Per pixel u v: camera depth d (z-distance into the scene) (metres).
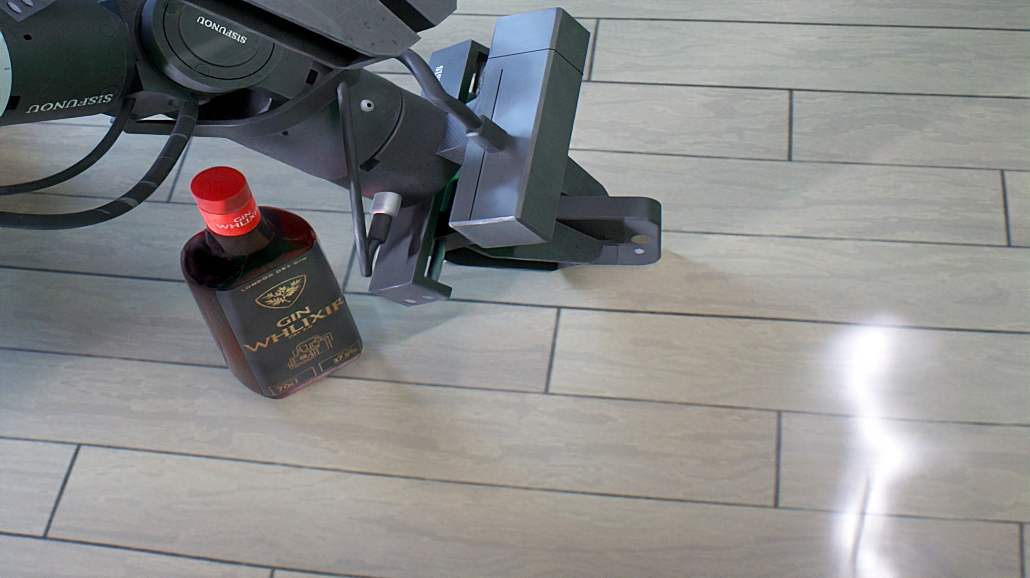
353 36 0.463
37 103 0.597
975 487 0.654
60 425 0.736
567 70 0.676
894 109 0.812
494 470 0.691
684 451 0.686
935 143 0.792
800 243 0.759
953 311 0.719
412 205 0.696
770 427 0.689
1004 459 0.661
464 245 0.691
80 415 0.739
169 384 0.746
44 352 0.768
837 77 0.833
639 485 0.676
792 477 0.669
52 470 0.719
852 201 0.773
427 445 0.705
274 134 0.659
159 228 0.817
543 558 0.657
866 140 0.800
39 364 0.763
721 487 0.670
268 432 0.720
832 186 0.781
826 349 0.714
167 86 0.627
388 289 0.673
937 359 0.702
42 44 0.593
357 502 0.688
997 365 0.695
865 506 0.655
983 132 0.793
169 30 0.623
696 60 0.855
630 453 0.689
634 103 0.838
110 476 0.713
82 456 0.722
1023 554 0.628
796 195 0.780
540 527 0.668
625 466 0.684
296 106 0.645
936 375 0.696
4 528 0.699
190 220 0.818
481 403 0.717
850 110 0.815
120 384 0.749
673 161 0.806
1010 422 0.674
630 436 0.695
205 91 0.632
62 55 0.596
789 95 0.828
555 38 0.676
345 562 0.667
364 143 0.668
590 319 0.743
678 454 0.685
